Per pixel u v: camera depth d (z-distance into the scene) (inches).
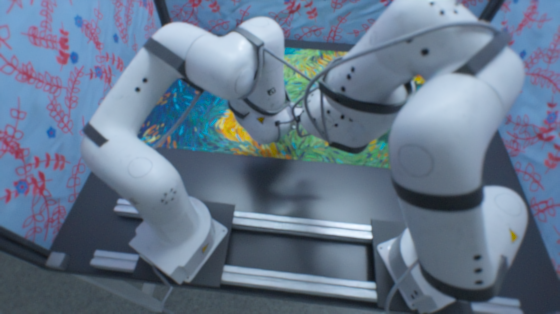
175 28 17.89
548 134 27.40
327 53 41.72
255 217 26.57
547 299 24.04
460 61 11.42
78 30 27.07
